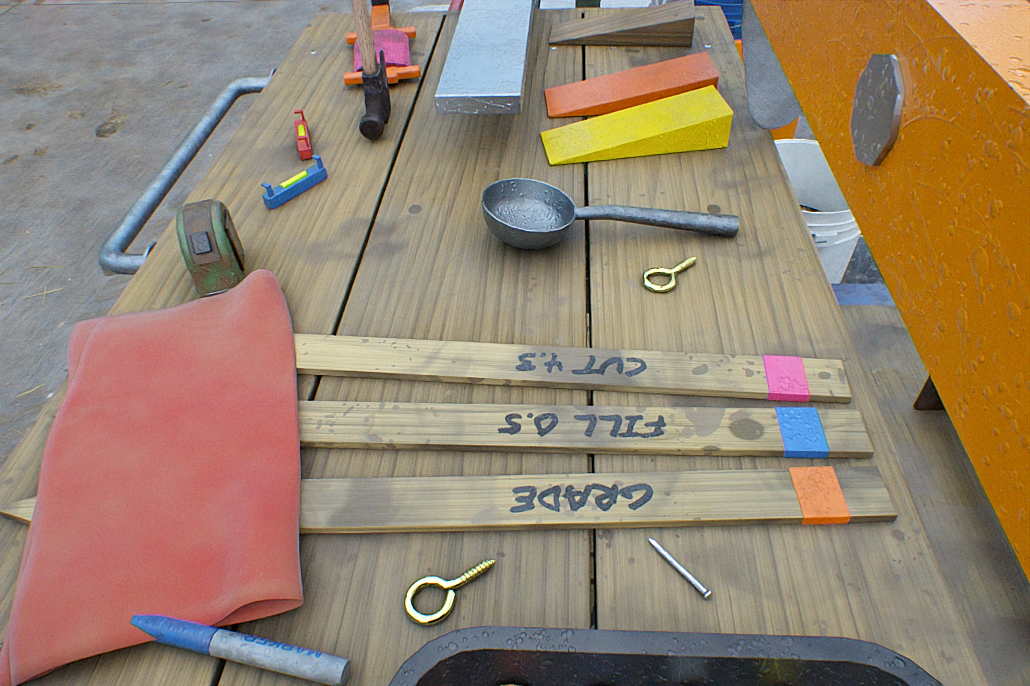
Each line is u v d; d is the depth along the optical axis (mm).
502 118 860
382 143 827
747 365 548
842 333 580
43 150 2475
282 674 401
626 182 750
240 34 3180
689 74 847
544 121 851
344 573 444
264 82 985
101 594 419
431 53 1016
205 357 570
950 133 205
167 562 438
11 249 2065
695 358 555
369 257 674
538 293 628
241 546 432
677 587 431
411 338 593
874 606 418
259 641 401
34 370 1706
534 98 894
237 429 512
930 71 216
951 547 1082
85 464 498
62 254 2039
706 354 558
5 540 469
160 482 485
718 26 1039
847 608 417
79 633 404
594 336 588
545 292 629
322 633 417
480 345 573
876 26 255
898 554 441
